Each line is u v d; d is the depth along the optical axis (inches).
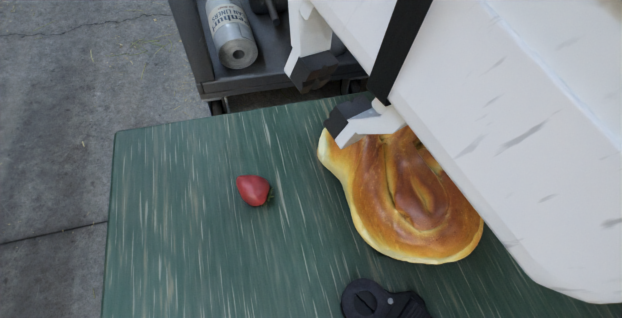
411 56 3.41
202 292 8.65
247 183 9.48
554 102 2.60
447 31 3.03
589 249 2.81
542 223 3.03
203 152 11.02
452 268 9.57
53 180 32.35
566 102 2.54
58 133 35.36
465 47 2.96
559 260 3.04
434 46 3.18
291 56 5.60
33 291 26.89
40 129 35.44
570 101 2.52
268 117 12.09
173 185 10.26
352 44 3.99
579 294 3.04
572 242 2.89
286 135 11.70
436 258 8.51
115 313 8.21
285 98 40.94
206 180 10.46
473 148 3.27
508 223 3.29
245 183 9.48
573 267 2.97
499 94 2.89
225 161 10.90
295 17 5.06
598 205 2.64
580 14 2.35
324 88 42.48
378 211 8.78
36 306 26.32
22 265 27.89
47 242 29.09
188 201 10.01
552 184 2.84
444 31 3.05
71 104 37.63
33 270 27.75
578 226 2.81
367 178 9.17
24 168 32.79
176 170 10.56
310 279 9.06
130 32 45.23
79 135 35.45
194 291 8.64
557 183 2.81
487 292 9.27
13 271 27.58
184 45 25.79
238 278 8.91
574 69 2.50
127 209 9.71
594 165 2.55
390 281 9.21
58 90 38.59
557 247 3.01
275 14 34.10
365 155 9.44
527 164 2.94
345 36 4.03
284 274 9.07
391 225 8.55
